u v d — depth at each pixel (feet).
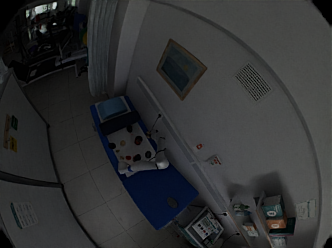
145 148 4.773
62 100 5.745
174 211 3.253
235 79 1.908
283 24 0.422
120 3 2.308
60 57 5.075
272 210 1.456
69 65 5.633
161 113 4.153
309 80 0.499
